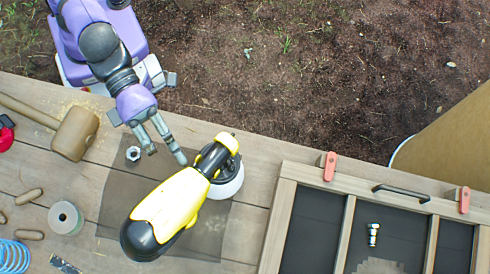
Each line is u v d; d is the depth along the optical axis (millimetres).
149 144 663
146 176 884
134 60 1291
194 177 688
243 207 883
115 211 853
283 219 827
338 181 862
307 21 2002
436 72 1989
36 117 859
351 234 852
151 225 595
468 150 1151
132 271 817
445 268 844
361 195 857
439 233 869
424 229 902
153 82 1710
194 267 833
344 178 865
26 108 865
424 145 1474
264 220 878
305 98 1863
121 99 674
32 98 914
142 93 679
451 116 1330
